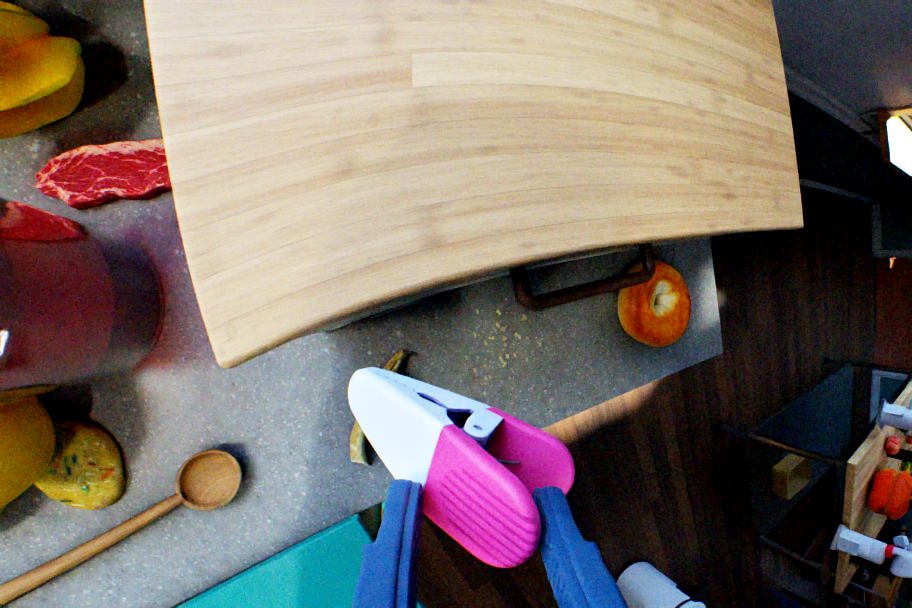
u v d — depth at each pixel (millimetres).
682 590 1521
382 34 63
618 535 1595
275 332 70
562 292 208
